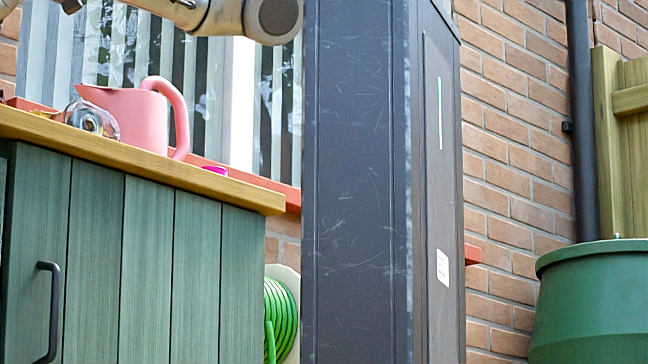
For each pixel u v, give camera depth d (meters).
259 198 2.280
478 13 3.963
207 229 2.211
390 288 1.406
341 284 1.424
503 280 3.807
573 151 4.178
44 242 1.962
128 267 2.072
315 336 1.418
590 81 4.215
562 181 4.138
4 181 1.928
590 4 4.484
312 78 1.497
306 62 1.505
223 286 2.213
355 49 1.491
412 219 1.425
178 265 2.149
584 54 4.231
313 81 1.496
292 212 3.210
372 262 1.420
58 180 2.002
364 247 1.427
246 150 3.271
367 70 1.480
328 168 1.463
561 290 3.563
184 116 2.366
